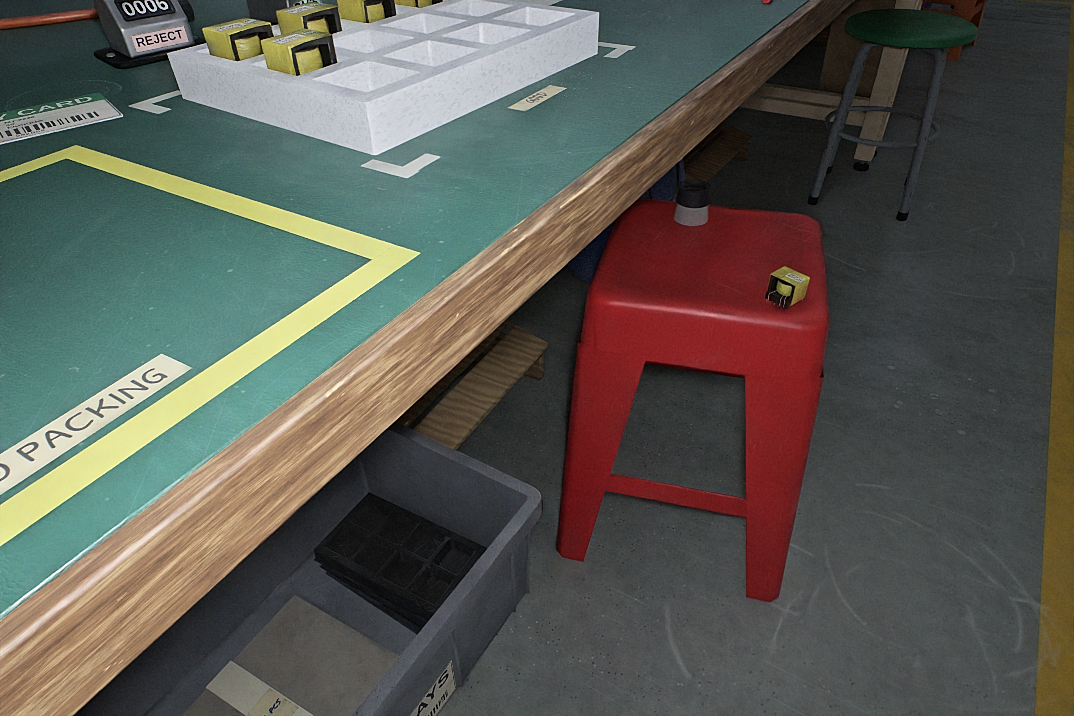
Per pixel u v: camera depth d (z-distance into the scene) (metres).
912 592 0.991
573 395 0.879
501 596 0.920
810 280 0.797
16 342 0.244
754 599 0.988
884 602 0.980
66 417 0.212
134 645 0.184
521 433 1.262
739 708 0.870
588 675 0.907
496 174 0.347
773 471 0.850
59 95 0.463
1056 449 1.201
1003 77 2.788
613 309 0.783
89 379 0.227
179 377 0.227
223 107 0.430
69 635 0.166
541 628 0.961
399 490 1.072
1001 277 1.633
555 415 1.297
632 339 0.797
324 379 0.224
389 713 0.745
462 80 0.405
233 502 0.199
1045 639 0.931
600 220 0.360
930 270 1.664
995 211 1.893
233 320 0.252
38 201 0.334
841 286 1.618
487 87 0.425
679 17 0.594
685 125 0.426
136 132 0.405
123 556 0.173
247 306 0.259
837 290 1.606
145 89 0.469
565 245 0.333
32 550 0.174
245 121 0.416
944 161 2.160
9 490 0.190
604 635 0.951
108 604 0.173
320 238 0.298
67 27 0.616
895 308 1.544
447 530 1.005
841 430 1.249
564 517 1.004
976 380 1.348
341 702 0.847
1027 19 3.497
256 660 0.892
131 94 0.461
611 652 0.931
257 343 0.240
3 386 0.225
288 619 0.936
